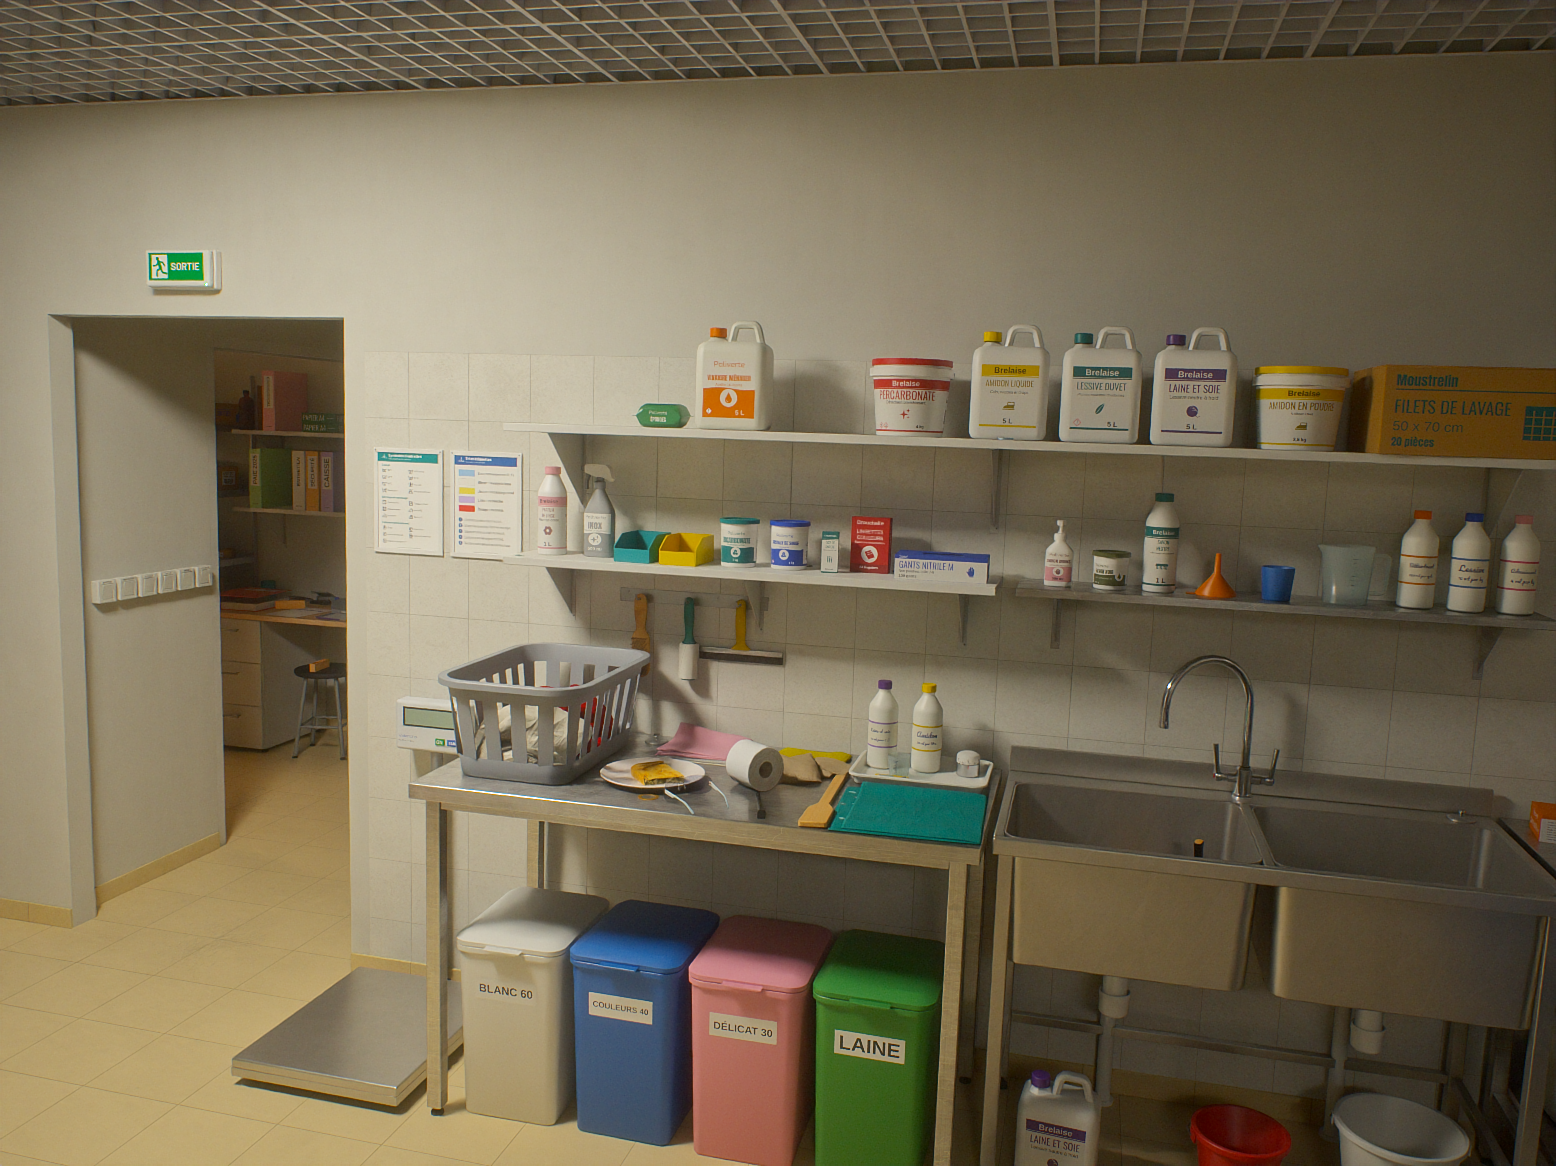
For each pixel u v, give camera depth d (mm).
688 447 3498
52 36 3230
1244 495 3148
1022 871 2806
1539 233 2918
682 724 3518
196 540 4831
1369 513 3081
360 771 3886
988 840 3415
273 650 6496
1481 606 2898
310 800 5729
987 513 3313
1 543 4129
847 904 3538
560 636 3663
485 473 3657
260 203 3743
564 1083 3201
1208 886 2707
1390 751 3132
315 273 3724
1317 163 3018
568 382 3564
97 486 4328
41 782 4203
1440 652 3077
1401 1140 2937
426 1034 3442
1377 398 2799
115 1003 3718
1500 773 3075
